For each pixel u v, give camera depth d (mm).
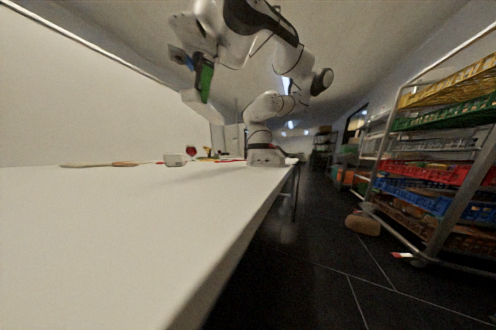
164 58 1509
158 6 979
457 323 428
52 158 624
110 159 814
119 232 78
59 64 615
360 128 2220
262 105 393
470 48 930
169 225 86
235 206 116
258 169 393
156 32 1187
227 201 129
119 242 69
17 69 529
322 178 2938
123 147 867
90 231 80
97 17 1054
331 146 4445
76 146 687
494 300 494
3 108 512
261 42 1301
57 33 602
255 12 246
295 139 8244
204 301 52
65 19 996
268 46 1350
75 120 675
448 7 999
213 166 500
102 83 749
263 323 432
